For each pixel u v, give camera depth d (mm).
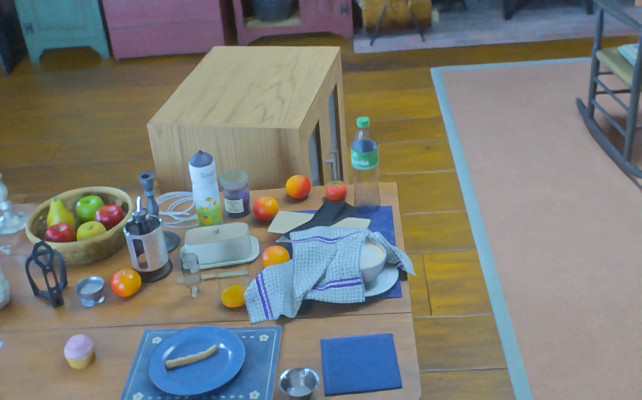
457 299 2889
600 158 3651
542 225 3233
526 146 3804
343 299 1694
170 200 2155
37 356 1657
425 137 3979
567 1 5526
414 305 2880
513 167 3646
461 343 2691
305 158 2260
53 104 4718
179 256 1925
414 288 2963
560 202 3367
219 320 1708
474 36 5103
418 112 4228
